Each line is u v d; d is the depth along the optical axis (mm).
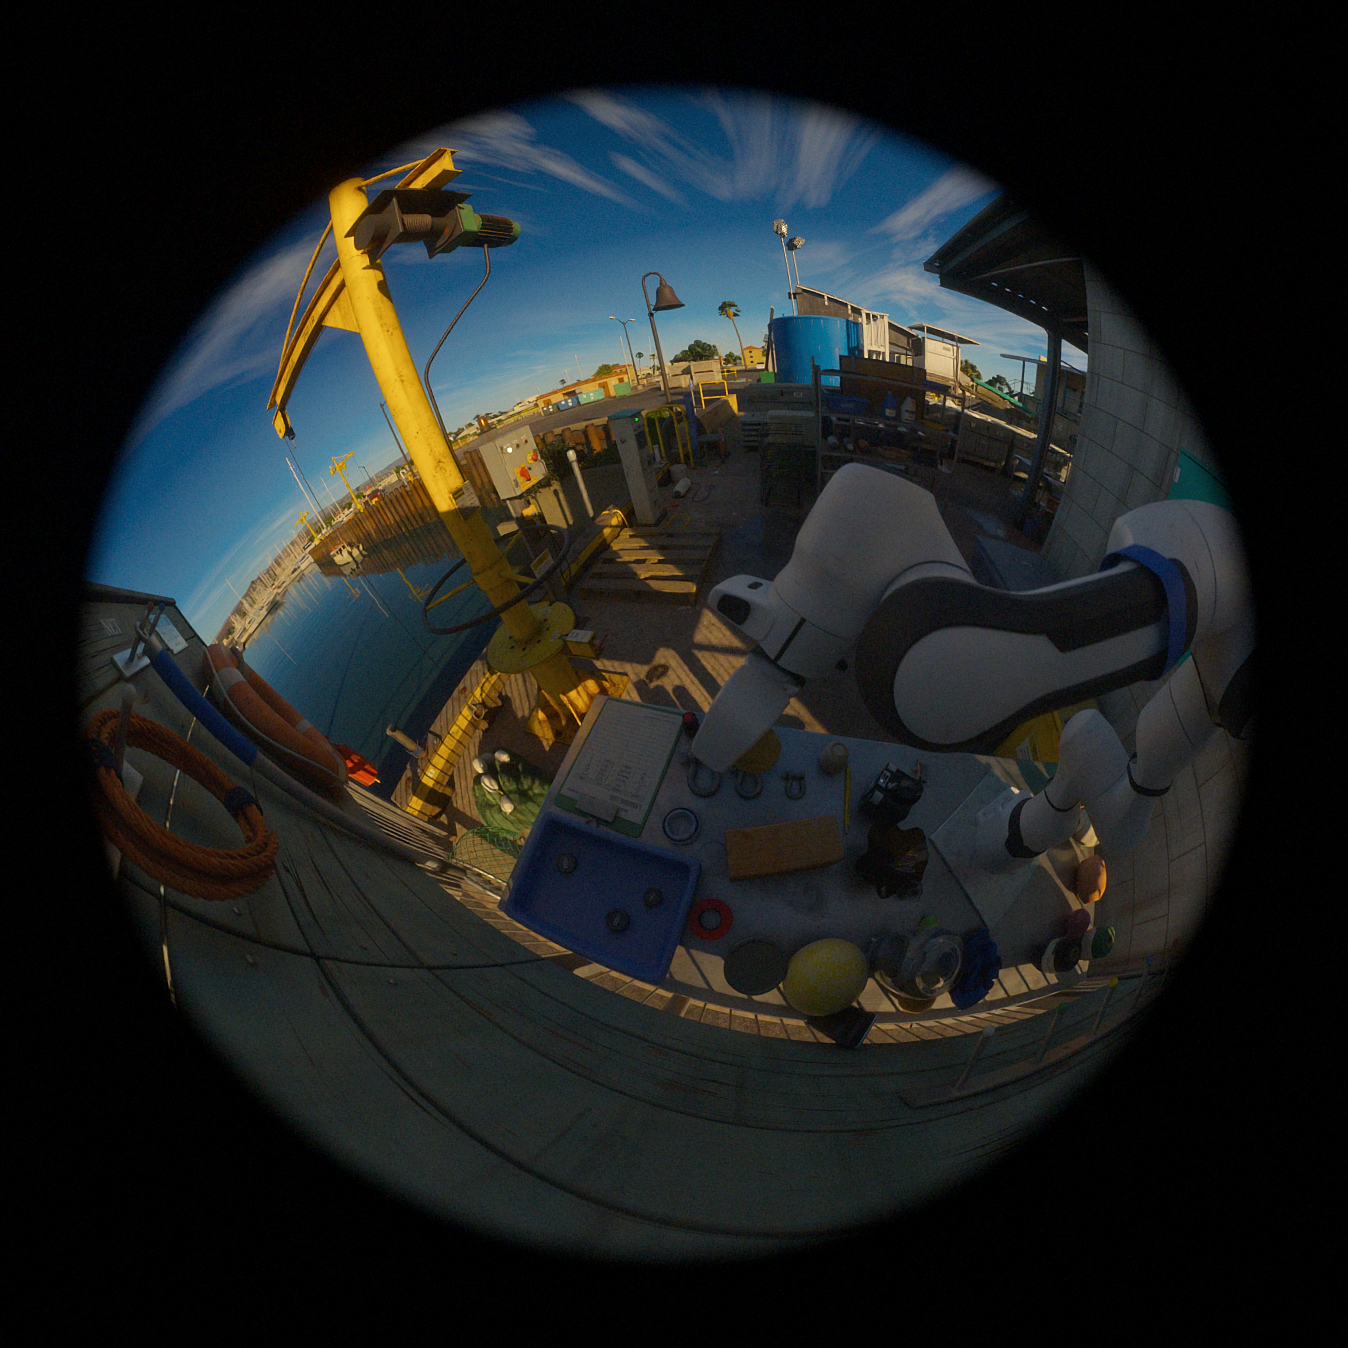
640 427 2679
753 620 276
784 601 251
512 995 262
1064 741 258
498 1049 144
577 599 2779
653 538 2938
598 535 2911
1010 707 106
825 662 258
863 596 213
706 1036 296
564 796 738
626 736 813
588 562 2850
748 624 281
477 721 1937
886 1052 207
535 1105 89
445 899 487
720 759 280
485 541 1134
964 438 3733
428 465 823
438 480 877
